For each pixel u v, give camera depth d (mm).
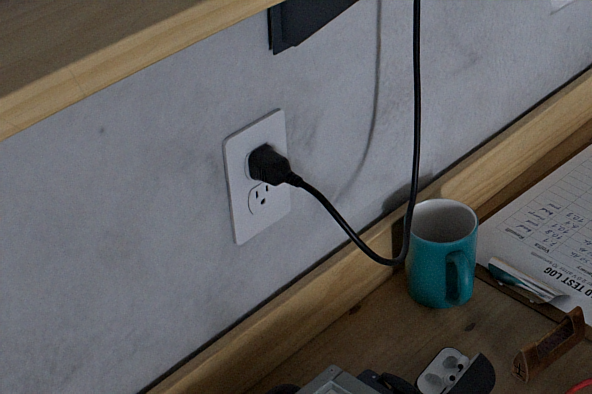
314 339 1080
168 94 809
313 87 966
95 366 839
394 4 1028
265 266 1001
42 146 714
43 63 431
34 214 728
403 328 1108
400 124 1116
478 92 1233
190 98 832
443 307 1134
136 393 896
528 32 1283
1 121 409
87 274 797
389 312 1126
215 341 972
